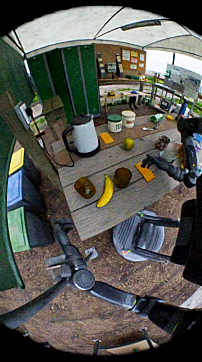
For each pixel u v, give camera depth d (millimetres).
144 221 854
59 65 848
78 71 1139
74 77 1220
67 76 1152
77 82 1331
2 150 326
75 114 1916
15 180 831
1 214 225
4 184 288
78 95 1577
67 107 1620
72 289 709
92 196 490
